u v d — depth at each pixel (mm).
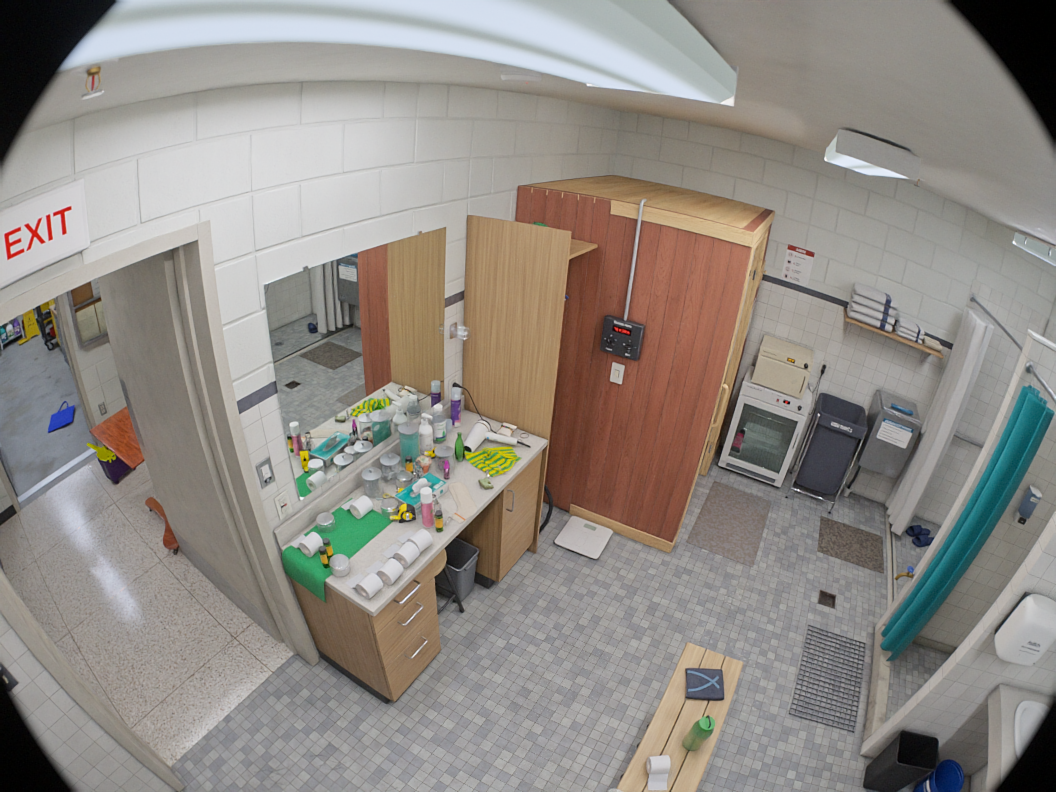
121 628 2265
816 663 2559
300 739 2026
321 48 756
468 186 2394
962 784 1472
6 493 2608
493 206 2635
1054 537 1127
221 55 620
